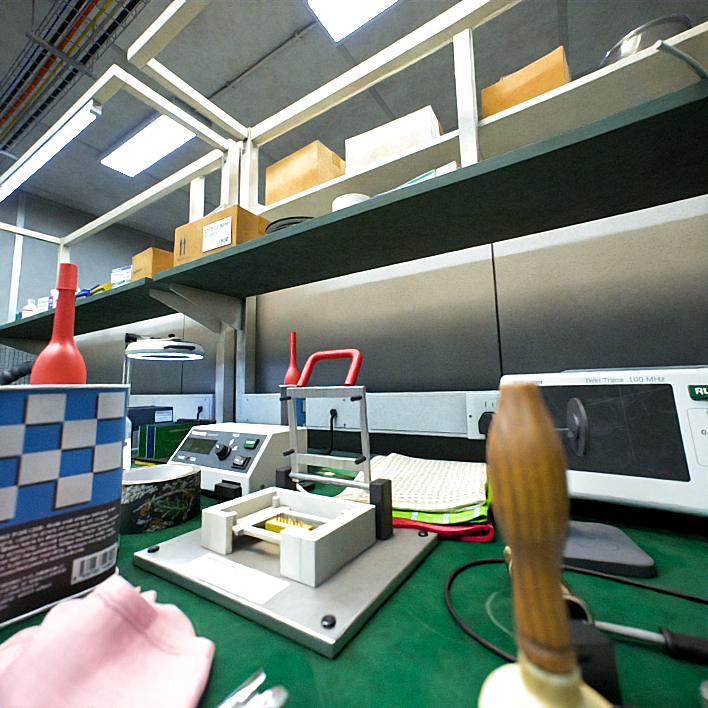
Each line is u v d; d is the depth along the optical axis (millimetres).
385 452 874
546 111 881
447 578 288
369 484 359
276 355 1104
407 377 862
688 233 608
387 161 1072
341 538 299
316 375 1012
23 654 188
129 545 373
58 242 1981
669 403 389
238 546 341
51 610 247
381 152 1122
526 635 115
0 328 1561
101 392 307
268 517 364
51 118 2762
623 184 512
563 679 110
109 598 200
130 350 886
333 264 823
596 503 466
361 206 582
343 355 416
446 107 2701
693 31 716
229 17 2031
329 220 615
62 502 282
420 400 755
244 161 1178
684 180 509
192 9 786
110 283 1181
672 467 373
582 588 278
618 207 579
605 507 451
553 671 110
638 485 383
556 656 110
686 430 376
